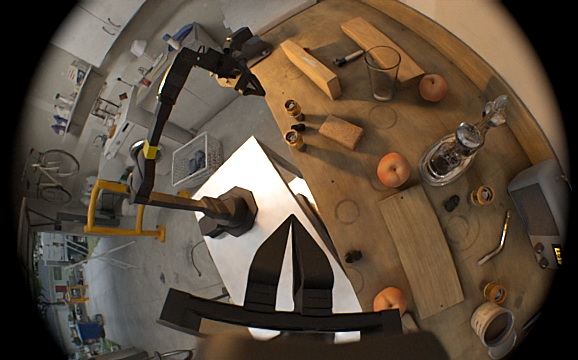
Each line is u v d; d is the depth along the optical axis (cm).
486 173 32.4
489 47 23.7
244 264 70.5
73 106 116.8
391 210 40.6
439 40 38.0
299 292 11.3
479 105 34.7
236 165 81.7
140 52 125.1
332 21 61.8
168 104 31.5
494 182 31.0
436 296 31.5
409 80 42.2
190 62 28.4
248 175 77.8
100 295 364.3
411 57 45.6
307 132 55.9
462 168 35.4
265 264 10.9
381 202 41.9
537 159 22.6
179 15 125.0
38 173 148.3
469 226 32.7
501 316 20.0
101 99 149.6
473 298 28.1
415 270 35.3
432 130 40.6
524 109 21.9
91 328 311.6
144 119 159.7
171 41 114.0
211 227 74.2
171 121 188.0
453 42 33.3
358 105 50.7
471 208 33.2
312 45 62.8
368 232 43.5
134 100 152.9
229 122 203.1
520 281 22.1
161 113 31.2
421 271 34.6
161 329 199.0
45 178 165.9
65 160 176.3
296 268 14.3
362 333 10.9
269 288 10.3
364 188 46.0
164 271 209.4
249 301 9.6
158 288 211.6
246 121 191.7
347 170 48.8
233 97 205.9
